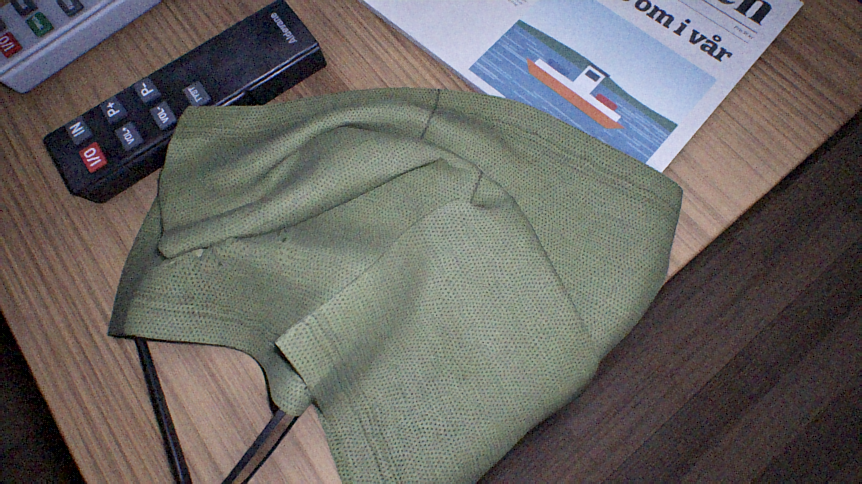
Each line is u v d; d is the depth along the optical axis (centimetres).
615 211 26.9
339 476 23.8
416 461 23.6
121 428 24.9
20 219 28.6
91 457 24.5
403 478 23.4
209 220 24.3
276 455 24.2
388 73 30.9
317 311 20.8
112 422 25.0
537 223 27.2
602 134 28.4
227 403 25.1
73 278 27.4
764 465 63.0
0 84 31.6
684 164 28.3
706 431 64.5
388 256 23.2
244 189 26.7
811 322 68.3
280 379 21.7
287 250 23.5
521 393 23.8
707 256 71.7
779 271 70.7
